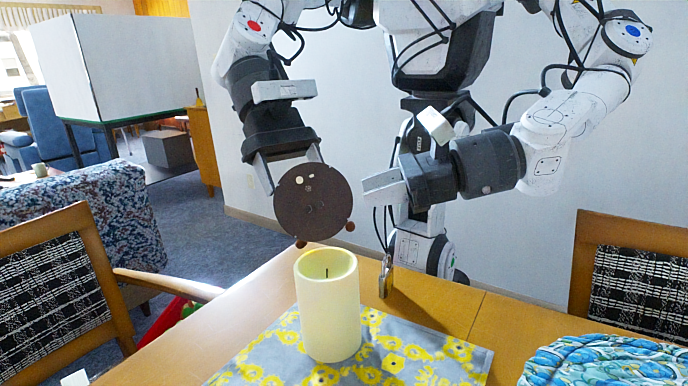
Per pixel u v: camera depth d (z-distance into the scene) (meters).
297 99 0.499
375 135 1.838
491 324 0.601
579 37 0.615
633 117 1.211
